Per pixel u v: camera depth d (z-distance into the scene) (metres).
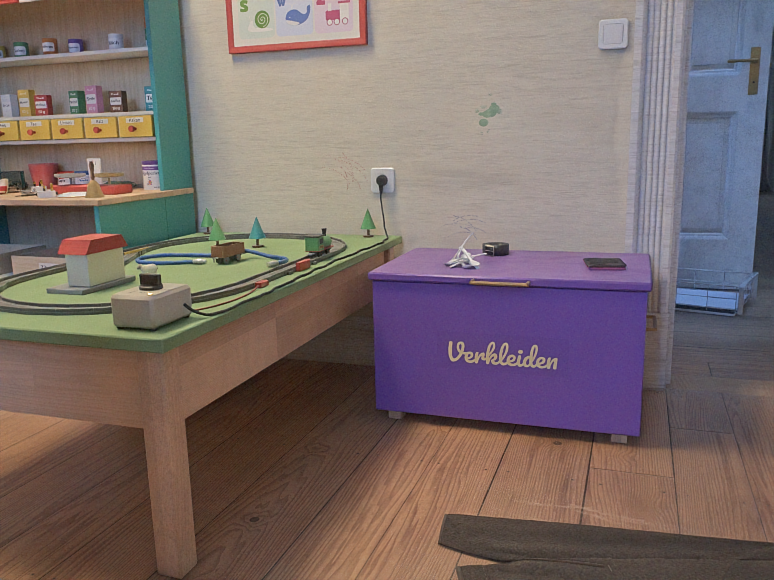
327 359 2.577
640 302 1.734
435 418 2.035
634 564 1.286
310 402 2.185
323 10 2.328
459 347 1.910
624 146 2.126
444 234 2.362
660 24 2.016
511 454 1.792
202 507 1.571
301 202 2.509
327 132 2.424
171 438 1.259
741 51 3.329
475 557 1.358
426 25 2.244
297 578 1.307
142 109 2.607
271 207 2.552
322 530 1.466
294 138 2.469
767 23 3.271
